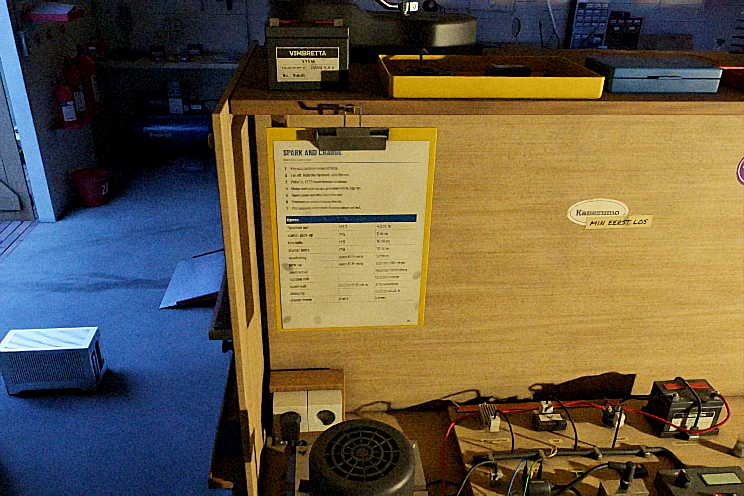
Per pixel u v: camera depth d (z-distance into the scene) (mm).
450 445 1252
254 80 918
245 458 993
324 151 832
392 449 835
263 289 1282
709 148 1129
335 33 836
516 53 1202
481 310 1244
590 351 1316
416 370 1297
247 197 1014
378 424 877
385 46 1073
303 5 1029
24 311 3286
